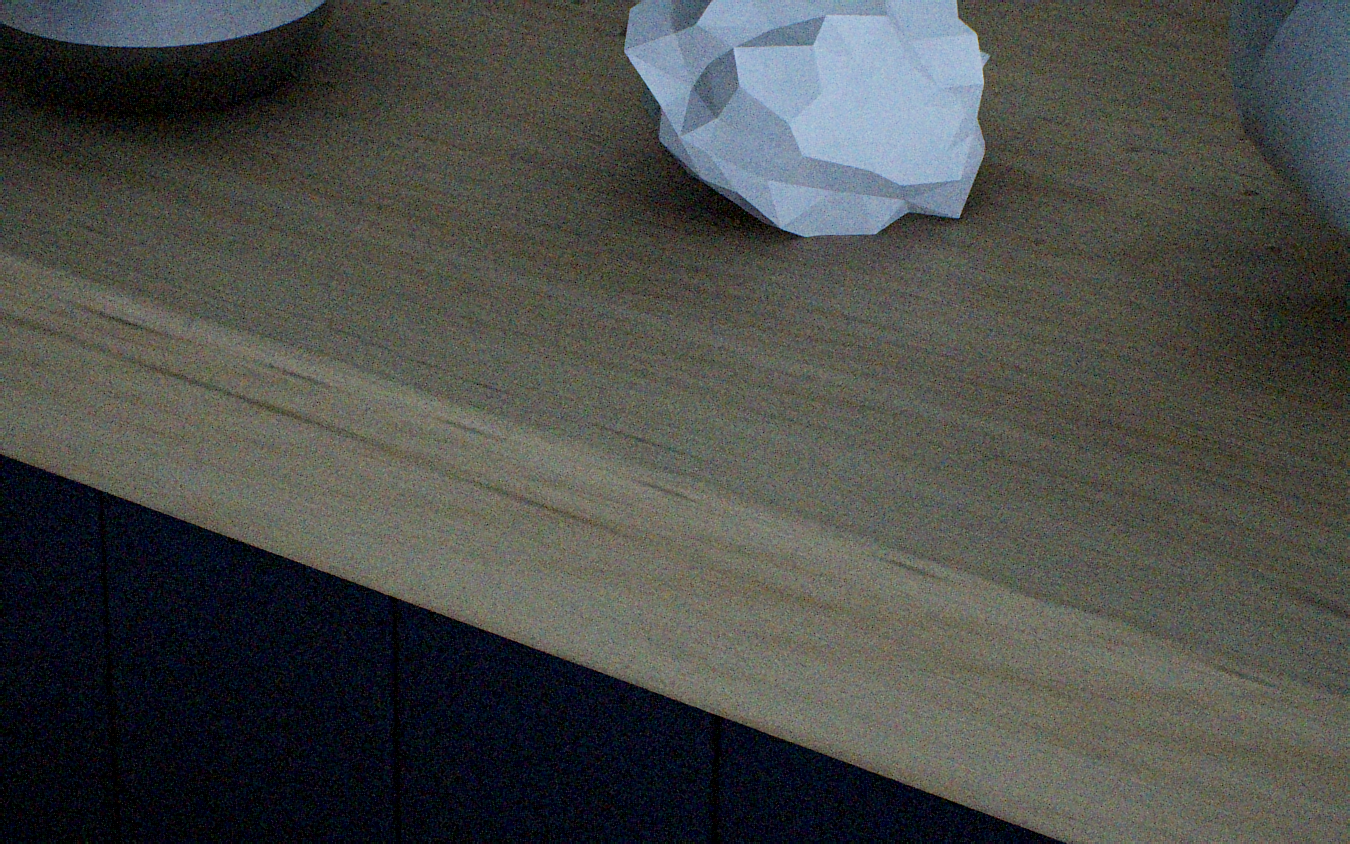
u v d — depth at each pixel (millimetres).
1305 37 604
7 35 694
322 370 614
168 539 1039
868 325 629
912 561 563
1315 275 648
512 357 617
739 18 647
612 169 682
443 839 1022
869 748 579
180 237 654
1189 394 609
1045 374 615
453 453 604
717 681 591
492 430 598
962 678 564
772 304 635
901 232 661
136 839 1092
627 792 978
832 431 596
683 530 583
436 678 1001
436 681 1002
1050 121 704
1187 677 541
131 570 1051
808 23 644
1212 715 541
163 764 1074
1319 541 569
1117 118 705
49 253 648
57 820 1109
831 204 655
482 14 745
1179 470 587
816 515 573
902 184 650
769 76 643
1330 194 615
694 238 657
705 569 584
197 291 636
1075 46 736
